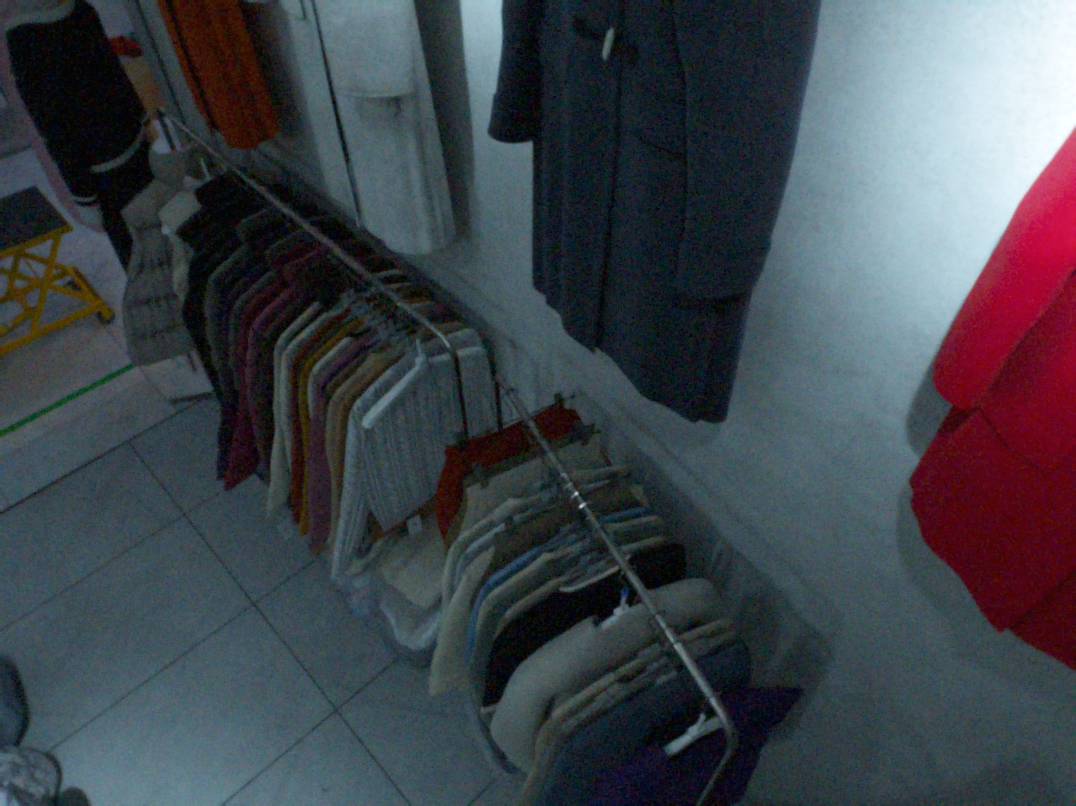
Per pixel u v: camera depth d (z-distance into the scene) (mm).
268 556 3329
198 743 2831
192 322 2599
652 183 1094
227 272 2286
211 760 2793
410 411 2134
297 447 2272
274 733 2855
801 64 886
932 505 1108
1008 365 917
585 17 1038
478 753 2816
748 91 894
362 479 2151
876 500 1448
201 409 3857
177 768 2775
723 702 1456
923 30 946
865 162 1096
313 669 3011
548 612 1614
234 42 2072
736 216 1007
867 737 1925
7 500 3502
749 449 1646
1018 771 1571
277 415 2272
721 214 1008
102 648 3059
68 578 3254
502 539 1602
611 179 1177
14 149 5298
